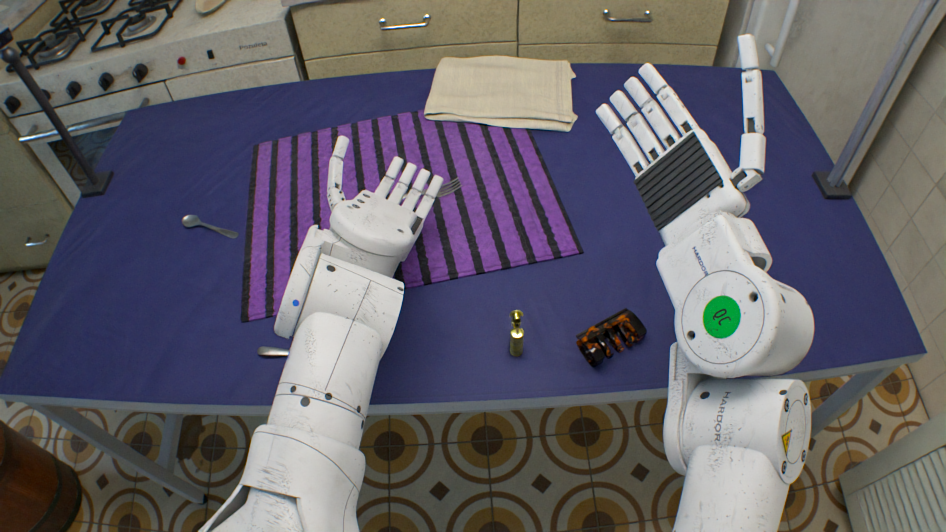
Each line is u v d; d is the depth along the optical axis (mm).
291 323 427
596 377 670
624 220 816
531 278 759
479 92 999
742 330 343
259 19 1084
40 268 1735
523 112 938
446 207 834
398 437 1370
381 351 450
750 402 351
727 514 323
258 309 735
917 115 1282
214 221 841
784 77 1199
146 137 992
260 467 367
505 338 705
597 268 765
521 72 1025
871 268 752
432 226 813
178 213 857
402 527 1234
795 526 1176
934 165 1243
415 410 675
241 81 1186
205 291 760
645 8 1098
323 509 355
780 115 970
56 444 1327
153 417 1394
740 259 353
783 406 333
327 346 418
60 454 1309
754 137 403
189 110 1033
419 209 717
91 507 1223
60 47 1121
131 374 679
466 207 833
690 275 382
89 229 848
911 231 1373
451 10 1087
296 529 343
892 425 1304
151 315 737
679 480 1277
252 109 1015
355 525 382
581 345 689
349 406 406
